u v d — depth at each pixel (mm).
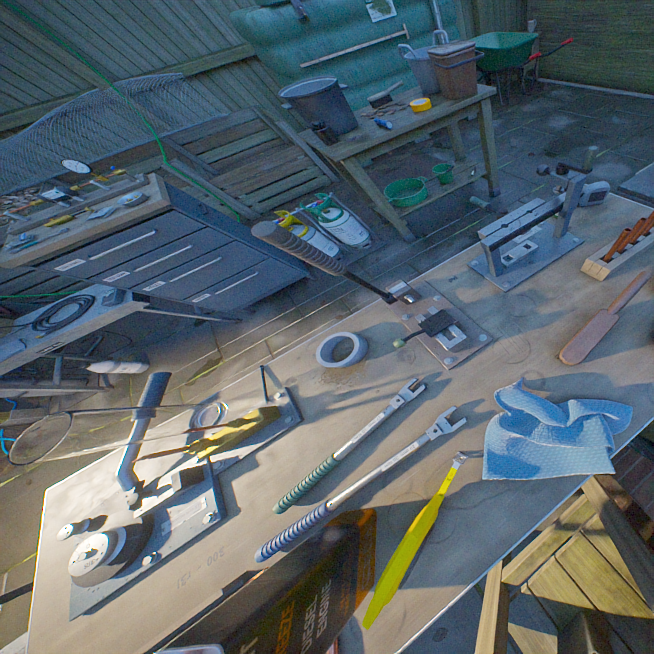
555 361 415
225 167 2435
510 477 319
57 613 323
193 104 2129
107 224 919
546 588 628
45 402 1479
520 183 2046
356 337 459
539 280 509
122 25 1697
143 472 406
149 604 316
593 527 677
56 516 387
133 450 393
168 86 1988
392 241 1863
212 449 372
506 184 2064
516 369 417
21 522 1138
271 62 1806
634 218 569
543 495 323
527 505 320
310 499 355
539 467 331
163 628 302
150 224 996
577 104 2688
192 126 2126
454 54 1075
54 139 1881
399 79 2185
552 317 460
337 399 429
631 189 690
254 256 1338
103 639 304
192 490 373
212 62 1998
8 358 1065
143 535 342
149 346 1620
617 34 2382
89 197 1006
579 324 446
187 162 2087
